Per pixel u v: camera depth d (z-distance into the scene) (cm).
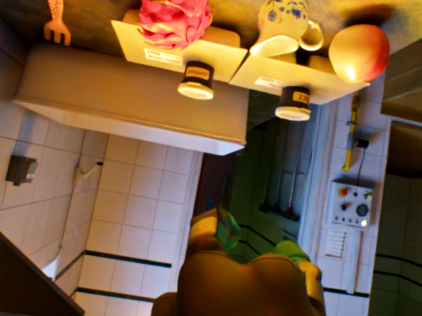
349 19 44.3
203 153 224.6
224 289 16.1
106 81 76.2
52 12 57.2
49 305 65.7
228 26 52.9
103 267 202.6
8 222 92.4
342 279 221.3
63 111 107.4
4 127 80.6
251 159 502.4
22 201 99.1
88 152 167.2
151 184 210.7
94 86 75.7
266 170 455.1
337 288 220.3
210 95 61.1
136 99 76.4
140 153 211.4
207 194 242.9
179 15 38.5
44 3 56.7
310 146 323.3
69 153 136.3
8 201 90.0
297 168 345.7
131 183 209.1
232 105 79.0
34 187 106.3
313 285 21.5
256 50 43.7
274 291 16.4
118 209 206.7
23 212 101.3
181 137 115.2
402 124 235.5
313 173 231.4
